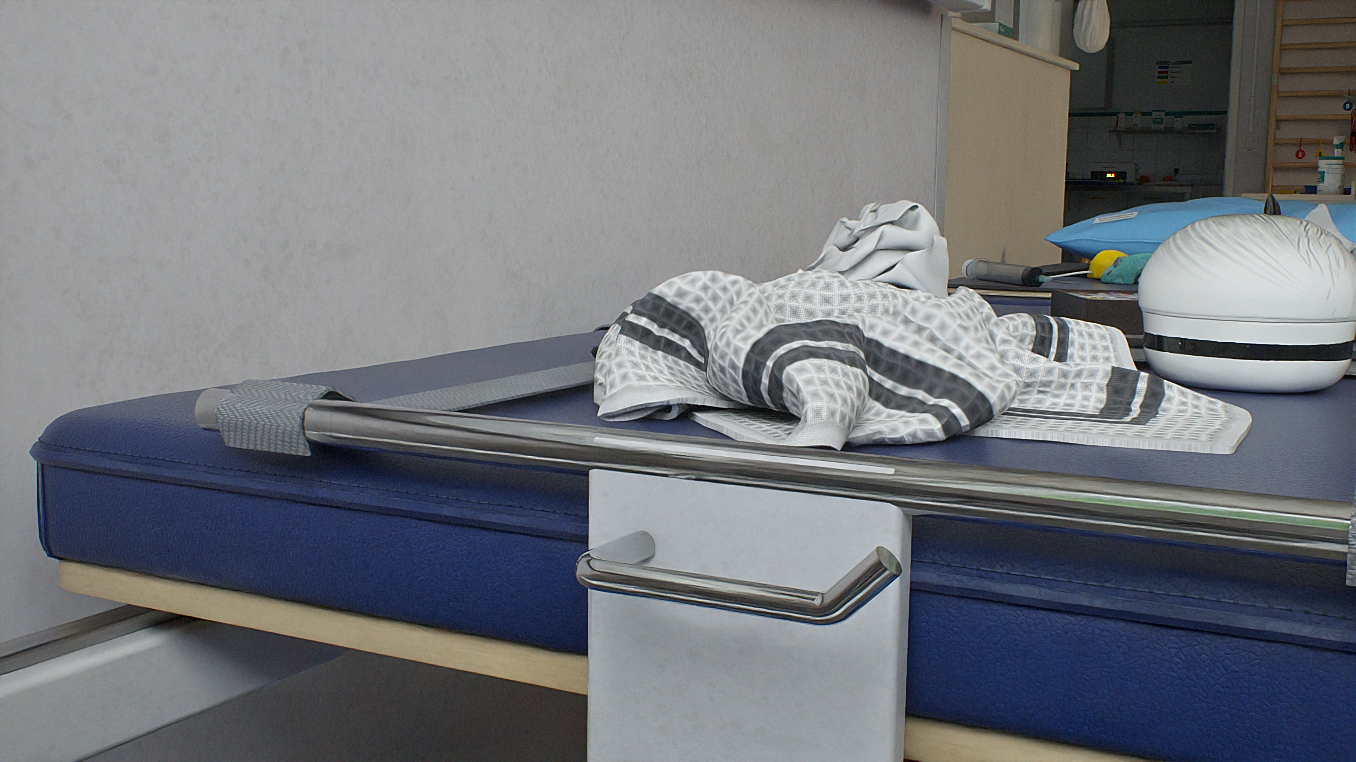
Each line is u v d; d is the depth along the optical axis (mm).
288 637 652
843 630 408
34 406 678
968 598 405
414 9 899
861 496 401
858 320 552
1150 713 386
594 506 442
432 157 926
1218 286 678
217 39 760
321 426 487
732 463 418
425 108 916
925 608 411
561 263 1069
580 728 1144
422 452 472
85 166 693
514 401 626
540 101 1029
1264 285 669
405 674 941
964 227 4894
